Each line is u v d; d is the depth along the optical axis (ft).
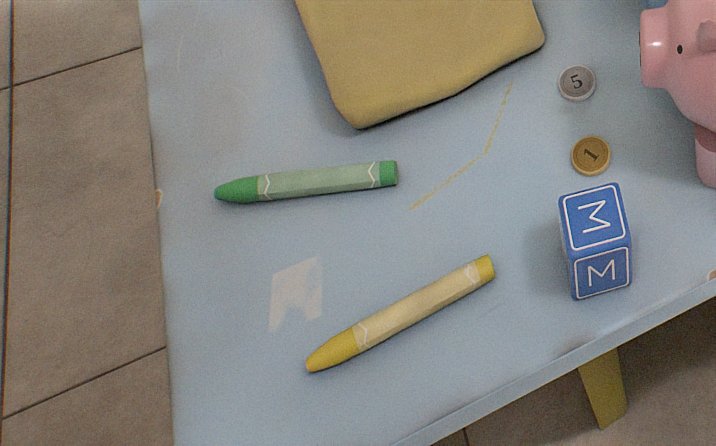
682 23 1.611
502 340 1.578
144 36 1.975
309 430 1.483
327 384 1.528
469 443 3.068
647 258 1.680
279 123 1.846
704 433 3.101
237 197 1.710
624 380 3.205
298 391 1.521
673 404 3.158
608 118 1.874
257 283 1.635
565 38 2.004
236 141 1.817
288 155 1.800
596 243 1.557
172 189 1.749
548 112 1.879
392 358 1.556
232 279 1.639
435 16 1.974
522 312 1.610
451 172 1.784
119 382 3.181
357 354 1.559
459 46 1.914
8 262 3.450
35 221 3.547
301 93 1.893
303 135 1.830
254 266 1.655
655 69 1.652
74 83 3.943
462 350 1.566
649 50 1.643
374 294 1.626
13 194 3.616
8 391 3.165
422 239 1.694
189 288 1.628
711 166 1.729
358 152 1.808
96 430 3.087
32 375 3.197
